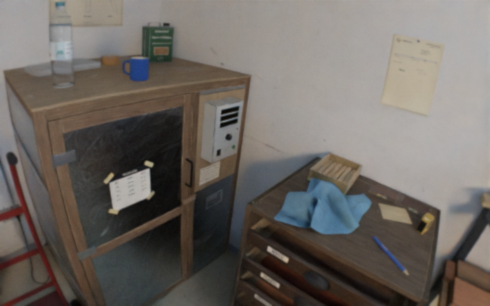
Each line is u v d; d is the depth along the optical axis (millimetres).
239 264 1055
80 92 858
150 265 1369
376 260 724
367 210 956
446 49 837
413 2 862
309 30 1186
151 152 1116
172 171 1254
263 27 1337
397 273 677
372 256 739
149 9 1752
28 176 1270
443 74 871
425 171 1013
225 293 1660
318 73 1223
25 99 749
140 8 1697
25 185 1501
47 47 1334
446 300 739
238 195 1799
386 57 1002
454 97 866
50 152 769
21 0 1109
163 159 1183
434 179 993
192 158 1323
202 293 1639
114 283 1199
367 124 1137
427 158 996
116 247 1138
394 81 1008
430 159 988
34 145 813
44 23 1264
